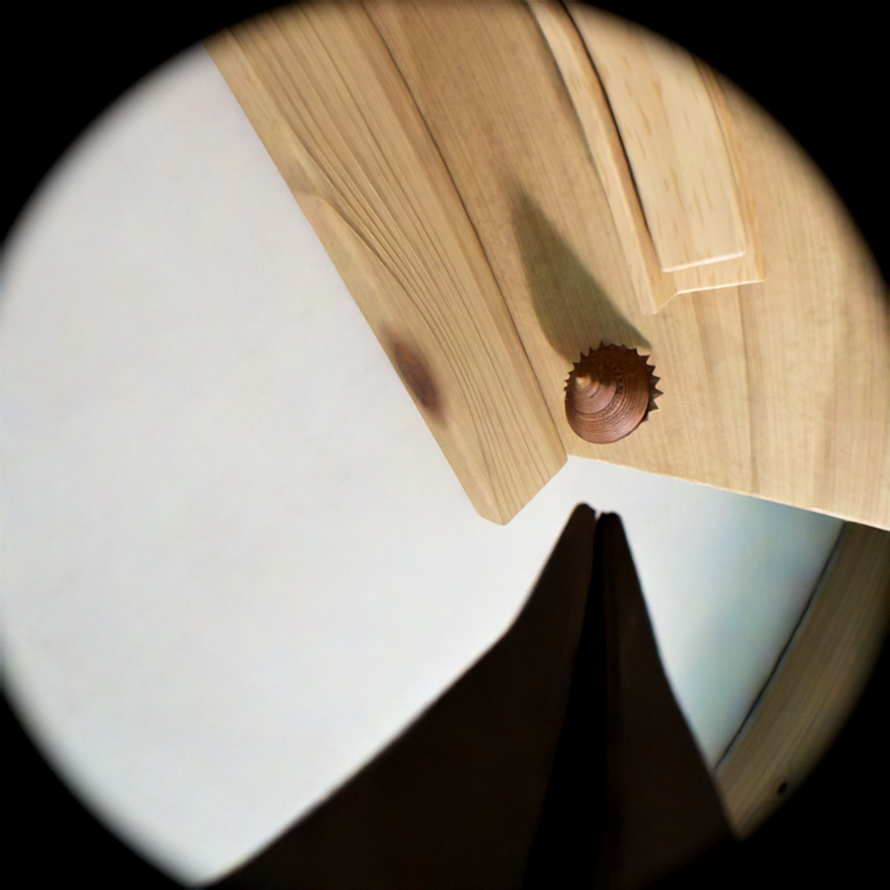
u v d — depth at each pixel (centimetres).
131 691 13.6
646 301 10.2
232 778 16.2
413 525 18.7
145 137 10.7
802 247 8.1
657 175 8.1
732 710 55.7
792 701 59.7
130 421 12.3
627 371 13.2
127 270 11.4
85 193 10.3
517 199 13.0
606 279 12.7
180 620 14.1
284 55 10.4
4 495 10.6
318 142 11.5
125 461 12.4
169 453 13.1
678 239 8.7
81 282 10.8
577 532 5.7
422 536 19.1
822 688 58.3
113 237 11.0
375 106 12.1
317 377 15.2
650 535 30.2
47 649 11.9
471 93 11.4
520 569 23.2
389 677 19.7
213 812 16.0
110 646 13.0
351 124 11.9
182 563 13.9
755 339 10.4
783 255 8.5
